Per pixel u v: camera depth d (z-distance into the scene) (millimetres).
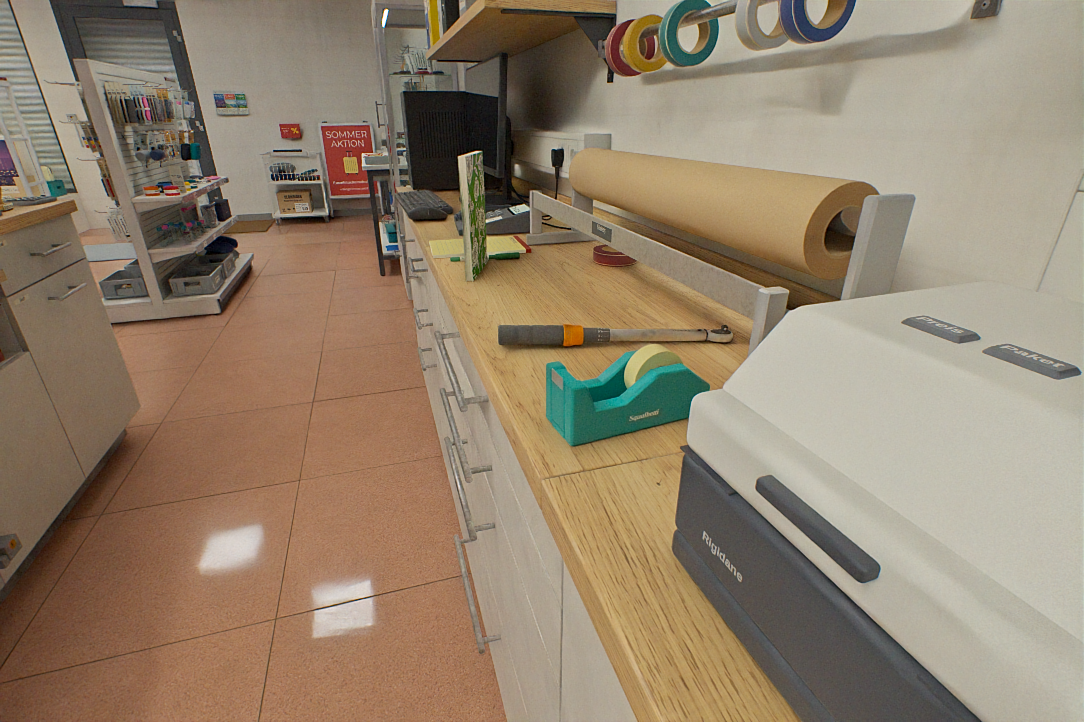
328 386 2548
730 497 283
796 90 725
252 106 6274
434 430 2184
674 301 845
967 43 516
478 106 1721
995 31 493
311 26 6137
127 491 1837
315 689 1196
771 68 763
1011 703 160
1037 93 468
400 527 1667
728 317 777
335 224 6449
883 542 198
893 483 216
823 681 234
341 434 2160
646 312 798
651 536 372
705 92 915
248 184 6576
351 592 1440
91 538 1631
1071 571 167
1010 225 501
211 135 6269
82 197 6144
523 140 1749
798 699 251
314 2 6058
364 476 1906
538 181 1886
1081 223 394
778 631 258
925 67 557
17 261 1543
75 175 6046
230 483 1874
